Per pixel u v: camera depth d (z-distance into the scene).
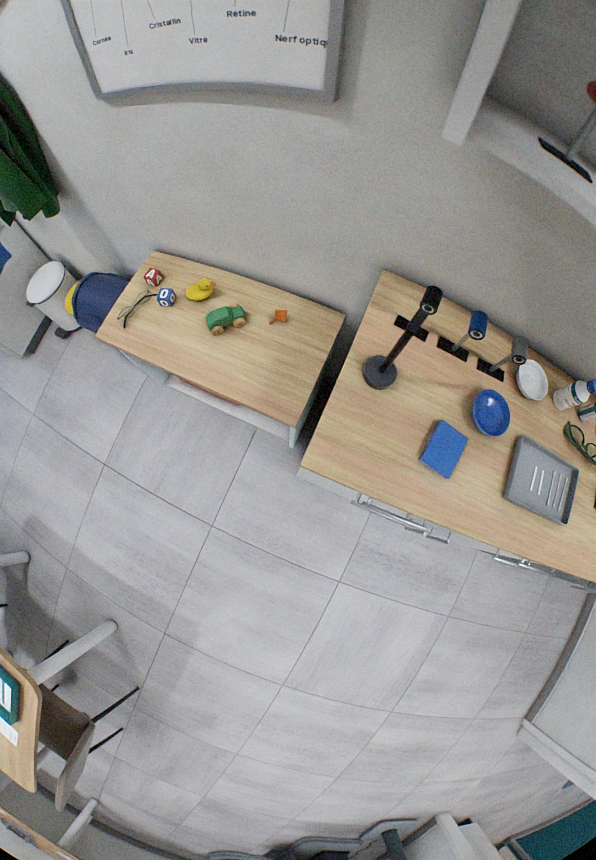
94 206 0.771
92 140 0.486
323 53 0.232
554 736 0.714
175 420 1.434
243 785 0.983
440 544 1.323
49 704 0.689
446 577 1.287
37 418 1.427
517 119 0.188
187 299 0.877
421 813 0.850
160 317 0.865
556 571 0.822
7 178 0.466
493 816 0.706
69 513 1.328
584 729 0.567
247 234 0.720
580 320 0.450
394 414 0.564
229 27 0.204
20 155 0.457
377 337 0.595
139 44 0.226
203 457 1.400
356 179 0.454
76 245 1.079
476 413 0.558
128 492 1.360
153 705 1.114
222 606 1.259
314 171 0.470
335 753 1.060
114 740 1.022
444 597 1.266
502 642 1.193
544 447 0.530
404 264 0.605
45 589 1.230
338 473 0.541
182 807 0.886
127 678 1.146
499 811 0.721
